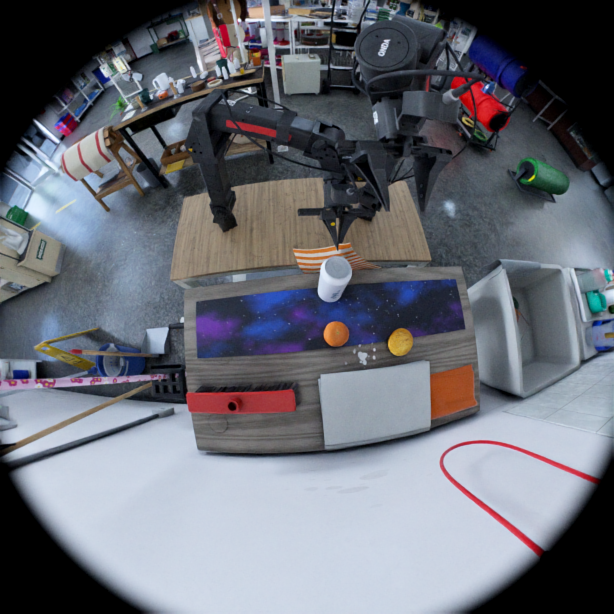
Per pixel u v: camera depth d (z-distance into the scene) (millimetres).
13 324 1468
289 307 594
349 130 1781
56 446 321
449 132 1848
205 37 2441
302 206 680
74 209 1734
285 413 551
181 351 1412
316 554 184
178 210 1618
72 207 1746
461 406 524
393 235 661
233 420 547
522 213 1637
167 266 1524
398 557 154
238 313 593
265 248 654
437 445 443
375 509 267
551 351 665
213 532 220
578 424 231
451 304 592
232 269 644
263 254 651
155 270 1521
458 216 1591
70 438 429
